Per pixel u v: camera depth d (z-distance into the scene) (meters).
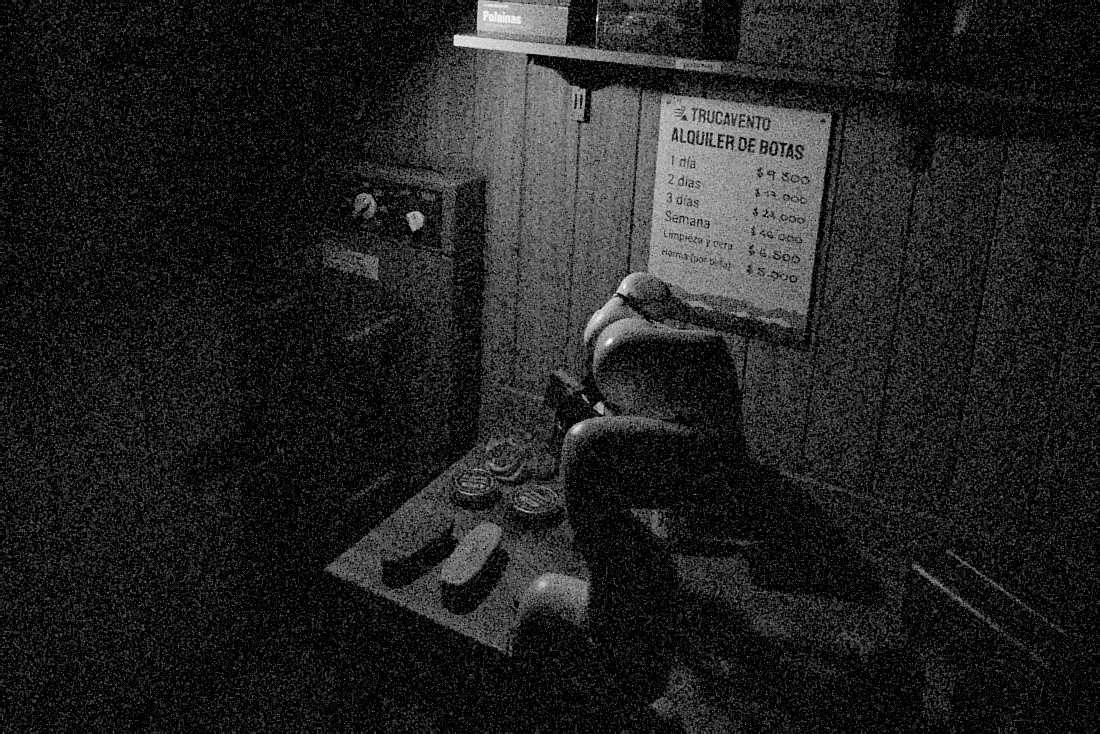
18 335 1.962
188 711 2.259
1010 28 1.257
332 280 2.146
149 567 2.370
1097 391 1.510
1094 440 1.526
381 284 2.073
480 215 2.028
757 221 1.734
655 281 1.345
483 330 2.102
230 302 2.468
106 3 2.014
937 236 1.588
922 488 1.678
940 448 1.650
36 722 2.150
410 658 1.573
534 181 1.965
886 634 1.513
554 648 0.953
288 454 2.211
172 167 2.237
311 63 2.210
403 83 2.087
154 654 2.430
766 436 1.809
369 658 1.623
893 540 1.702
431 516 1.699
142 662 2.399
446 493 1.849
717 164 1.753
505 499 1.836
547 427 2.038
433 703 1.521
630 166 1.849
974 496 1.636
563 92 1.892
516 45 1.619
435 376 2.044
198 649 2.566
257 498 2.595
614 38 1.533
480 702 1.511
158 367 2.295
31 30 1.861
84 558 2.194
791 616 1.546
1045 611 1.396
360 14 2.112
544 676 0.984
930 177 1.577
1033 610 1.403
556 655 0.953
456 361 2.031
